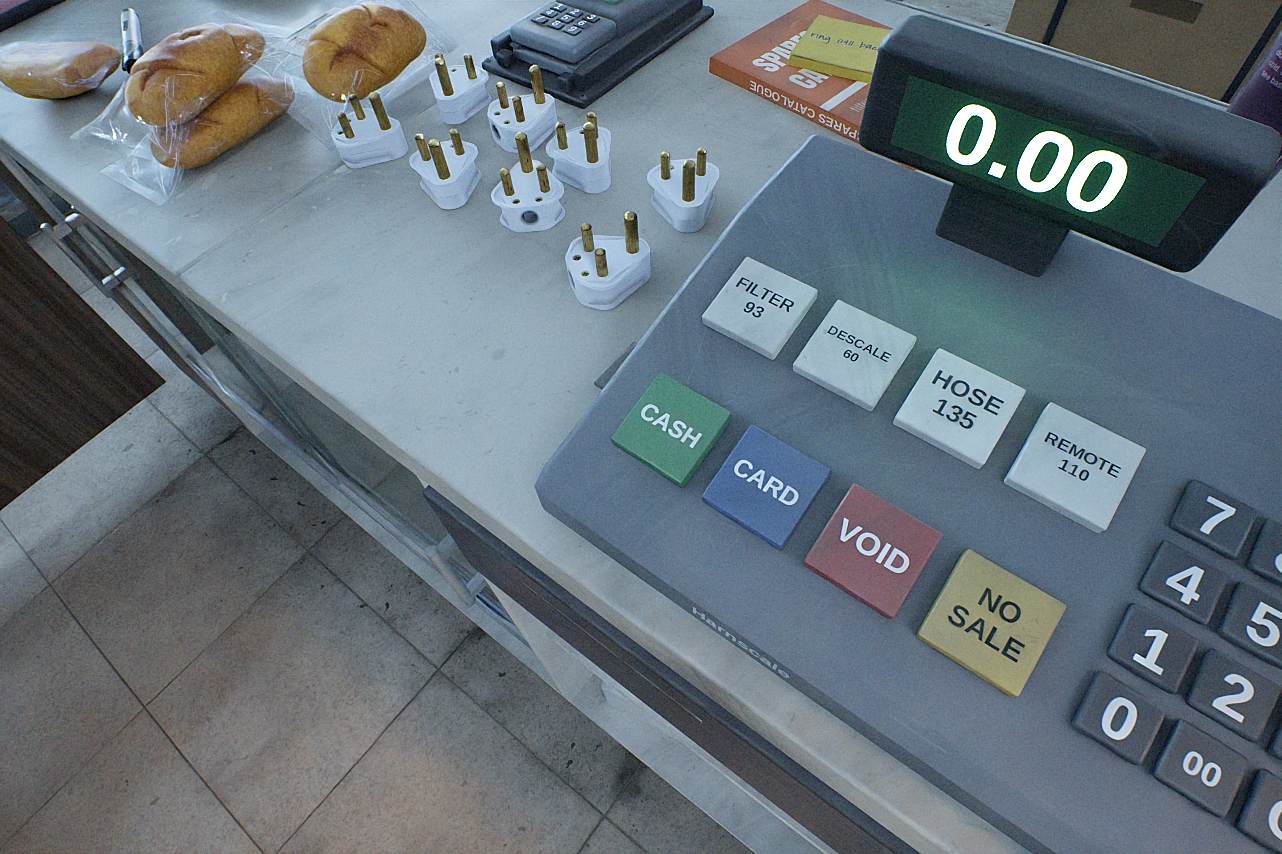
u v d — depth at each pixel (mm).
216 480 1495
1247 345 311
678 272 454
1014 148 297
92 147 573
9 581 1377
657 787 1127
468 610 1198
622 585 336
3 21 712
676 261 459
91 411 1393
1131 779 248
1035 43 599
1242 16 1051
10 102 627
